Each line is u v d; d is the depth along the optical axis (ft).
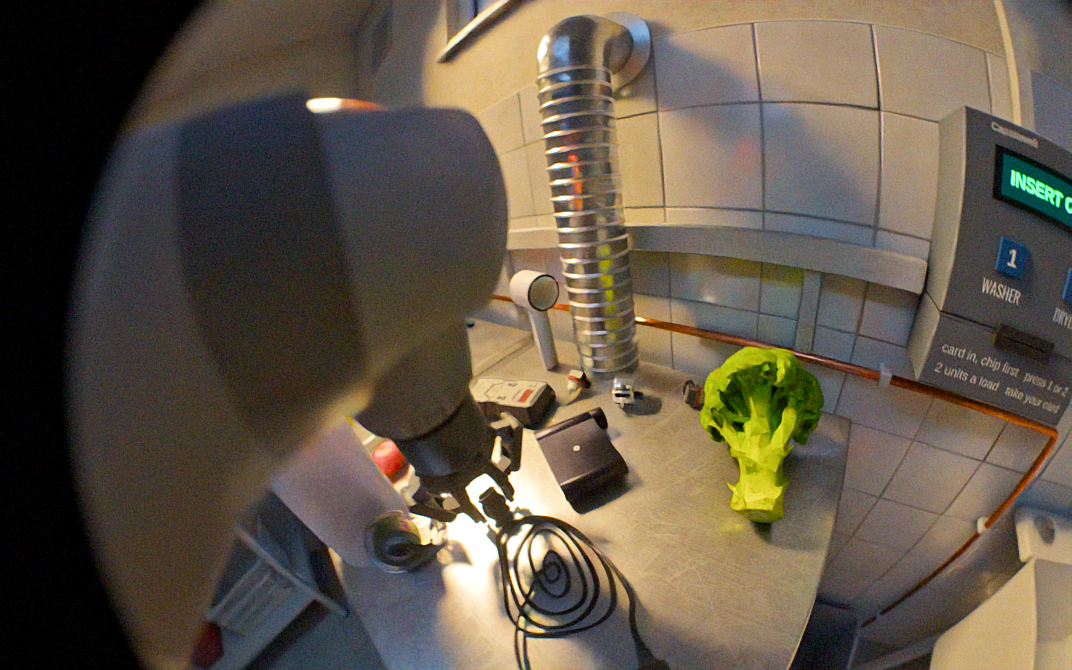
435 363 0.511
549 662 0.648
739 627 0.702
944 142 0.607
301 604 2.129
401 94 2.078
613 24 0.900
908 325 1.130
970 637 0.831
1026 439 0.867
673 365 2.052
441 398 0.554
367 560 0.820
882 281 1.033
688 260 1.616
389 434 0.535
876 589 1.986
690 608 0.772
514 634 0.691
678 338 1.914
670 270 1.705
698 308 1.735
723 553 0.908
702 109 1.140
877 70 0.652
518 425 0.937
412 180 0.209
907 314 1.112
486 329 2.546
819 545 0.867
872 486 1.616
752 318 1.587
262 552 1.736
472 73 1.585
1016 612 0.569
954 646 0.928
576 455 1.186
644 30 0.968
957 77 0.451
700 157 1.283
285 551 2.732
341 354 0.177
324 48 1.560
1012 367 0.649
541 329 1.746
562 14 1.081
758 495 0.879
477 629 0.713
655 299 1.860
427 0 1.223
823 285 1.293
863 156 0.901
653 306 1.894
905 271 0.954
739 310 1.607
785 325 1.502
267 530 2.482
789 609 0.716
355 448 0.838
